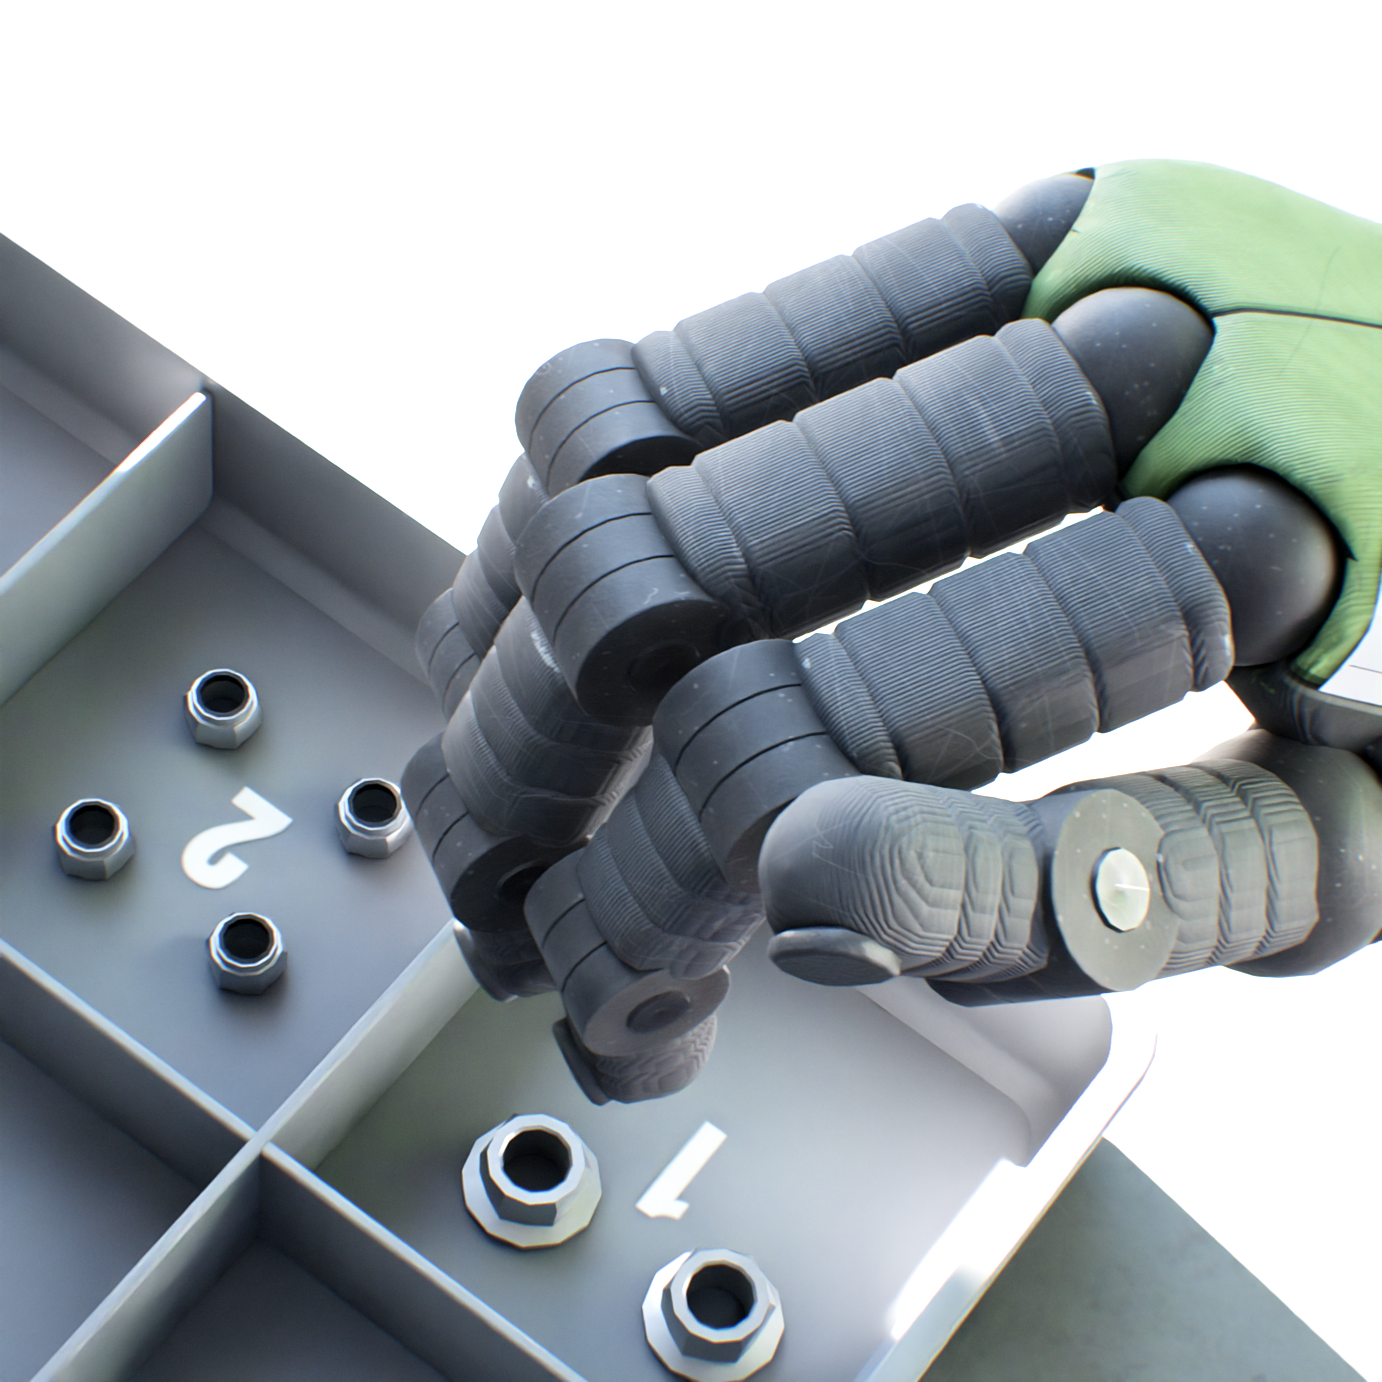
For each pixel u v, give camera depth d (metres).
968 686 0.299
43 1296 0.676
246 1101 0.700
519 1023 0.715
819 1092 0.715
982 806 0.287
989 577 0.304
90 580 0.739
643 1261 0.692
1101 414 0.312
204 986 0.712
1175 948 0.298
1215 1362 0.698
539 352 1.931
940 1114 0.715
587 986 0.314
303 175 1.975
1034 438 0.310
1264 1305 0.705
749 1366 0.681
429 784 0.330
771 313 0.328
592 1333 0.684
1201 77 2.084
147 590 0.758
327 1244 0.664
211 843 0.728
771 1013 0.723
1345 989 1.784
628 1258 0.692
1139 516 0.306
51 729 0.738
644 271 1.967
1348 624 0.306
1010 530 0.315
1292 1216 0.716
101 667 0.747
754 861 0.301
